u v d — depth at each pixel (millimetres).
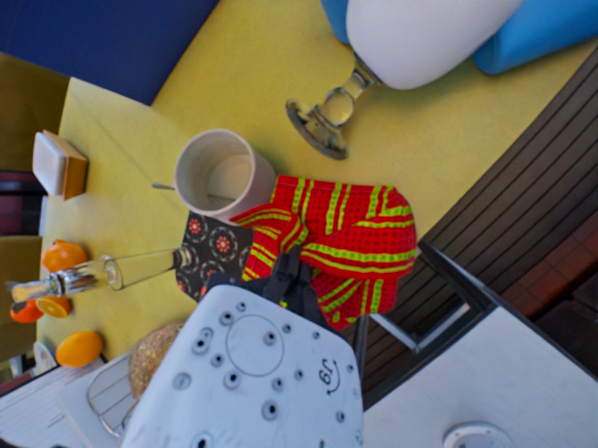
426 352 387
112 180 347
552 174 807
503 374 315
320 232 193
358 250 160
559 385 286
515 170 854
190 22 229
